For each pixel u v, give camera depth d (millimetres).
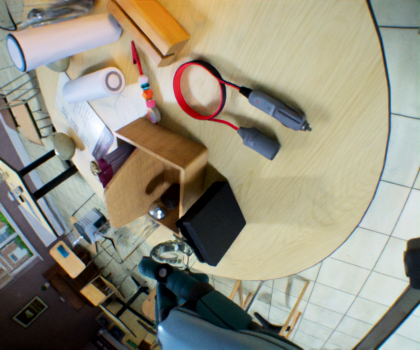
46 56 261
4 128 3537
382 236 1091
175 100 364
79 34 284
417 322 1232
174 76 323
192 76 324
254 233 434
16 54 242
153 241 702
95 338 6190
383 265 1173
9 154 3711
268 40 244
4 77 2772
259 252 457
